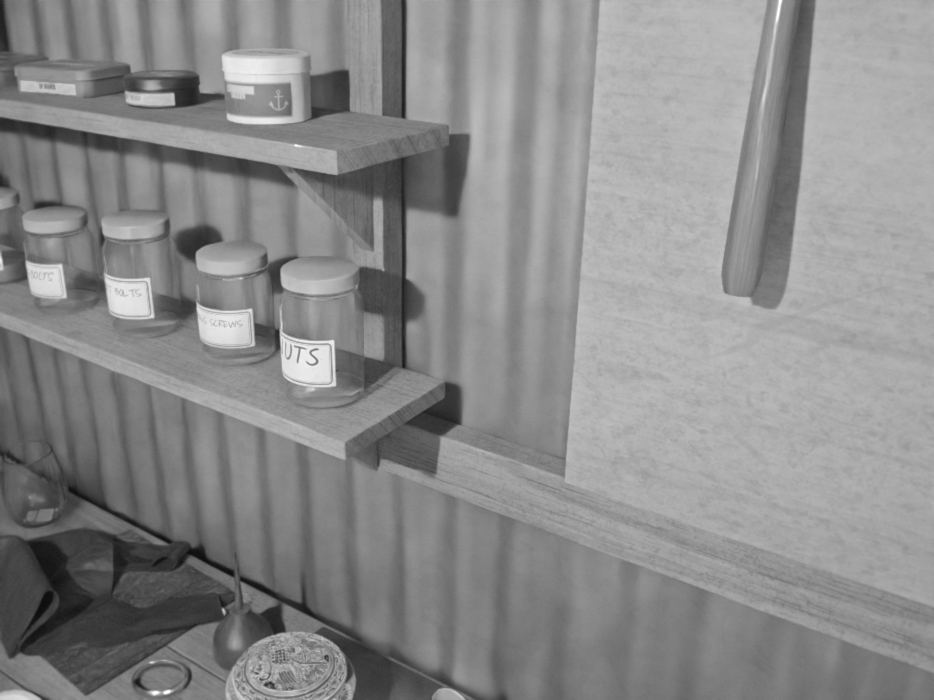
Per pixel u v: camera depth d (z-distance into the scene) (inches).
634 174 29.18
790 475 29.47
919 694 32.47
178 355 38.92
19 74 38.54
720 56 26.51
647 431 31.94
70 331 41.08
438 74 35.43
